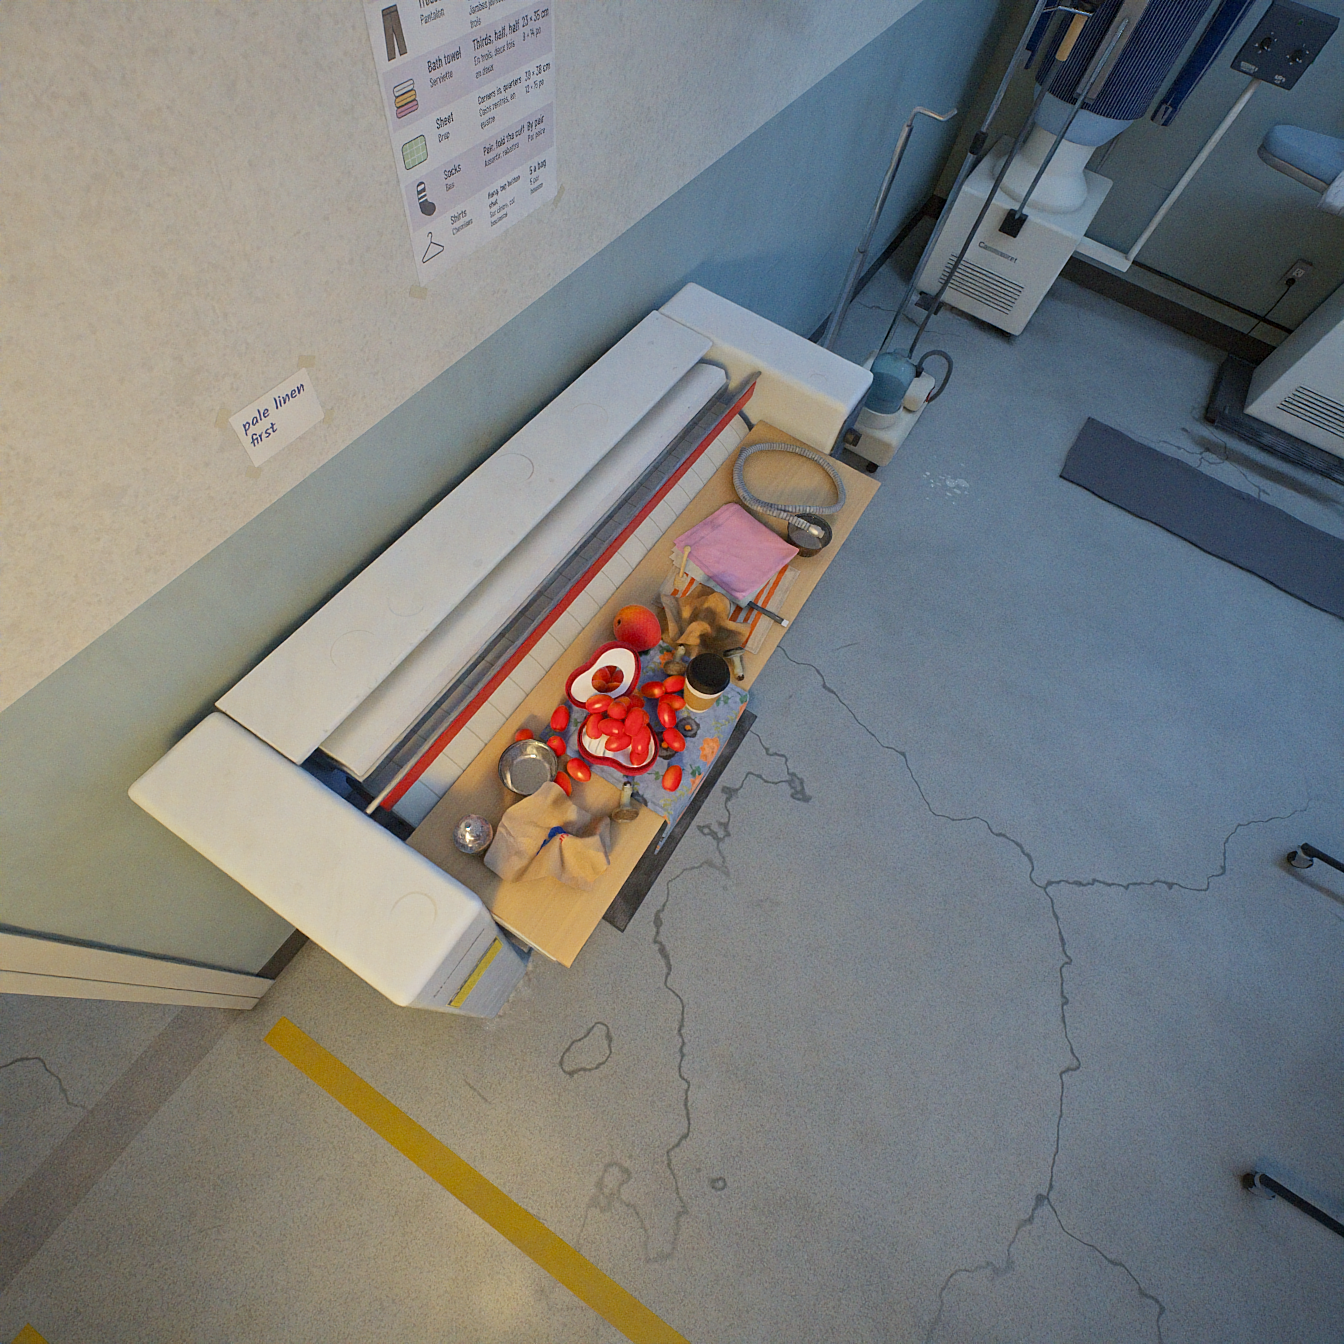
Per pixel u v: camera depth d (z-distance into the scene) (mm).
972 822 2072
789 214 1939
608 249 1241
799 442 1416
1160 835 2124
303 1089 1572
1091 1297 1558
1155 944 1960
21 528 642
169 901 1147
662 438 1247
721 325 1381
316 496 944
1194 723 2337
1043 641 2428
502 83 844
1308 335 2882
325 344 824
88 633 758
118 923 1064
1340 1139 1774
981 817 2083
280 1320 1388
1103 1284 1572
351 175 738
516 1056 1650
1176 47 2422
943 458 2813
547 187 1013
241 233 672
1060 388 3122
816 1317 1486
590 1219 1521
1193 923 2003
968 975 1860
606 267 1267
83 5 493
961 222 2986
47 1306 1359
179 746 863
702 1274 1498
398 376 957
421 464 1105
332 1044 1619
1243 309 3236
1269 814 2204
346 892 805
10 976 913
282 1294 1406
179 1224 1439
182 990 1314
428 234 869
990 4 2605
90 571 722
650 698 1094
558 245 1109
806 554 1257
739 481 1310
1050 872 2026
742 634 1123
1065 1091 1753
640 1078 1658
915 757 2153
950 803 2093
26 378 583
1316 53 2343
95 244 575
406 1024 1655
